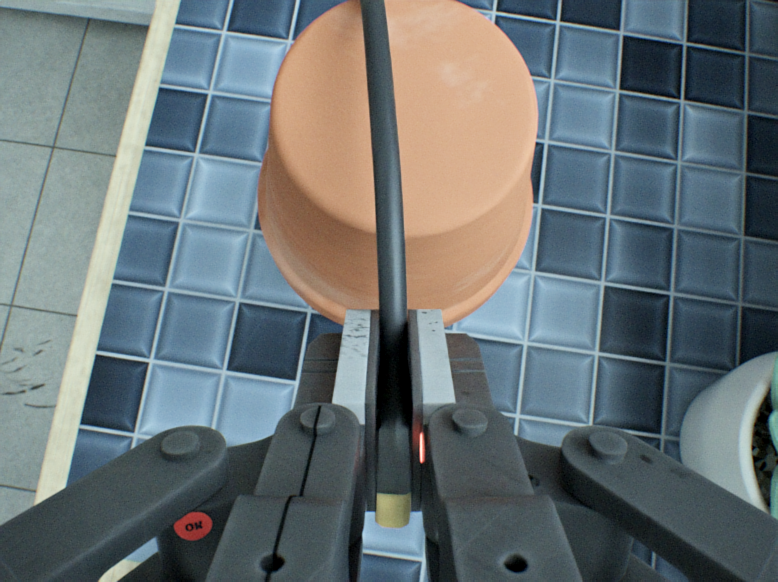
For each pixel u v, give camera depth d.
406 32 0.154
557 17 0.339
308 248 0.174
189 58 0.328
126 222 0.311
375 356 0.114
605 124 0.328
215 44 0.330
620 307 0.309
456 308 0.201
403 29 0.155
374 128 0.129
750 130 0.329
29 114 1.192
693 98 0.332
